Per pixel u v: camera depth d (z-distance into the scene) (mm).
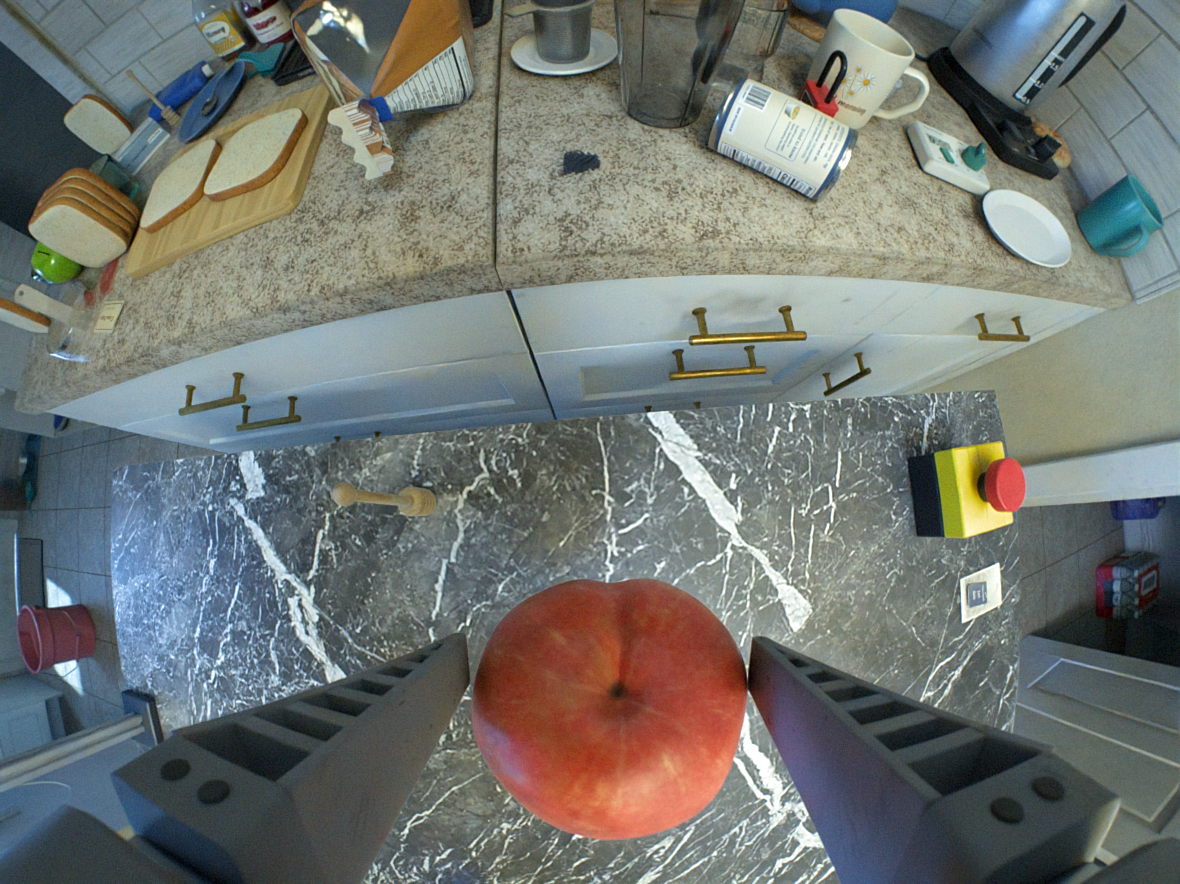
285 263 269
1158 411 254
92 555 1097
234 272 270
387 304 290
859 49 207
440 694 84
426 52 218
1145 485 272
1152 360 255
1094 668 630
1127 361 296
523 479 284
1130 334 284
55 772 452
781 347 487
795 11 328
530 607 104
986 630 252
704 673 87
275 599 267
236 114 321
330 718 53
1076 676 654
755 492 280
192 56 339
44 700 835
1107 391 336
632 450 286
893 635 257
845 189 276
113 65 272
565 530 277
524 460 286
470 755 247
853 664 254
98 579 1077
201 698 248
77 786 454
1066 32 152
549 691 84
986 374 594
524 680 87
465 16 248
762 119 221
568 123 288
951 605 258
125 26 231
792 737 68
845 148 210
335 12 232
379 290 269
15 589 1028
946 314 383
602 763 73
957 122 307
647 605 101
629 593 107
